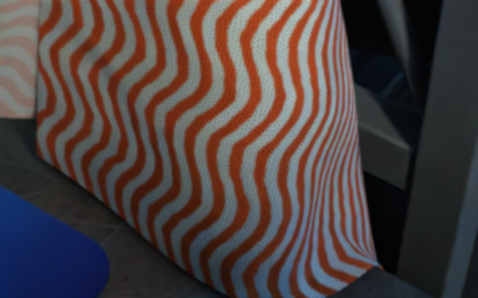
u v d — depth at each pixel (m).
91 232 0.694
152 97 0.641
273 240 0.653
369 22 0.878
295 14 0.612
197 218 0.654
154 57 0.629
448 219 0.864
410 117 0.871
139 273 0.677
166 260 0.683
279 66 0.619
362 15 0.877
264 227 0.649
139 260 0.683
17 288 0.665
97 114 0.672
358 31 0.891
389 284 0.676
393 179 0.878
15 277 0.670
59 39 0.656
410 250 0.906
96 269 0.675
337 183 0.706
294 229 0.661
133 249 0.688
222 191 0.643
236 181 0.640
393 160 0.867
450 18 0.759
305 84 0.632
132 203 0.683
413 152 0.852
